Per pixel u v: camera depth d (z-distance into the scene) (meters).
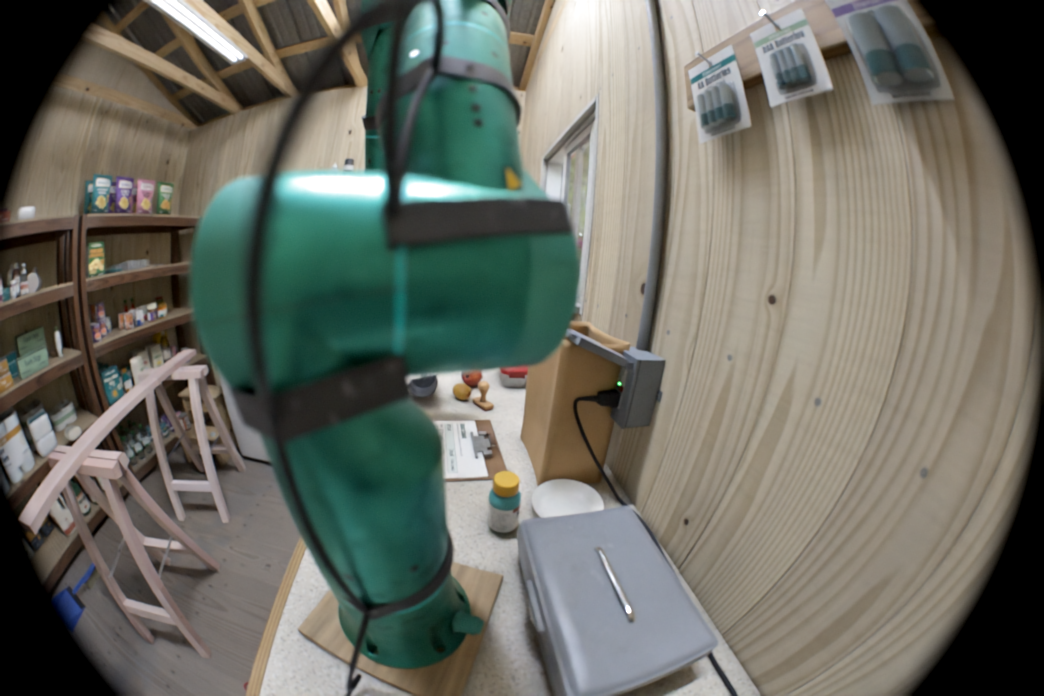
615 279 0.616
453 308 0.131
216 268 0.080
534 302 0.148
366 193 0.112
